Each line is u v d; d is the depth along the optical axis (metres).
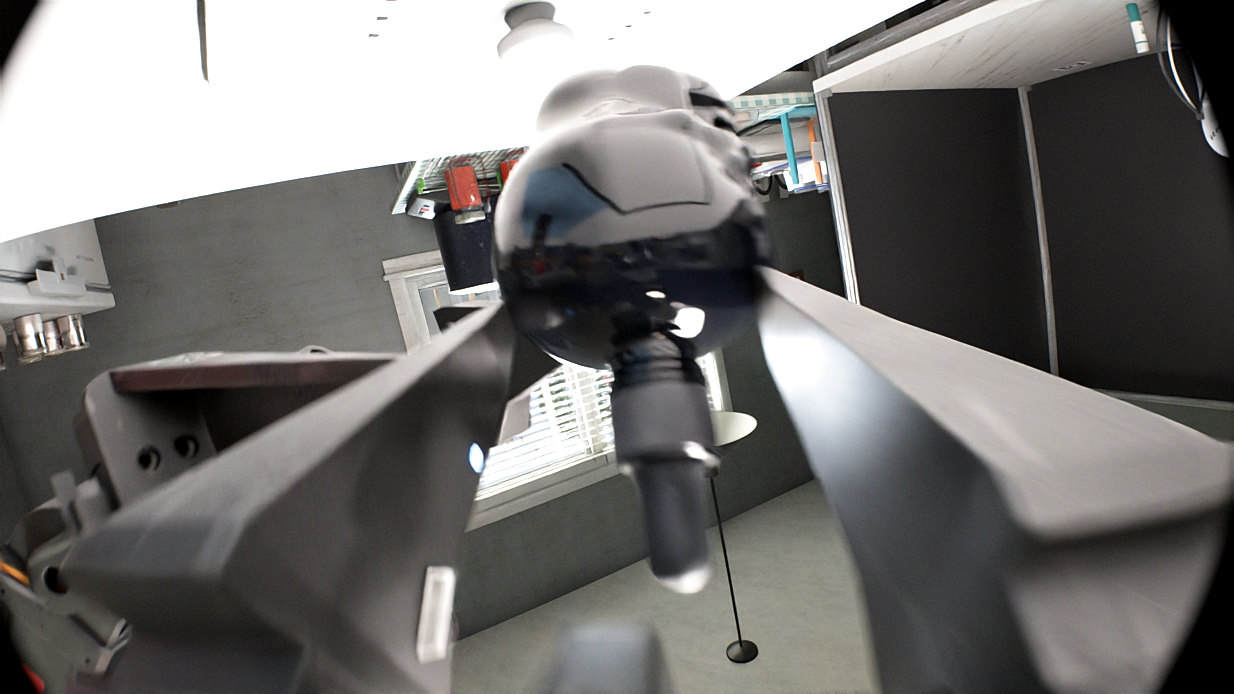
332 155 0.606
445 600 0.094
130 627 0.065
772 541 2.894
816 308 0.087
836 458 0.085
